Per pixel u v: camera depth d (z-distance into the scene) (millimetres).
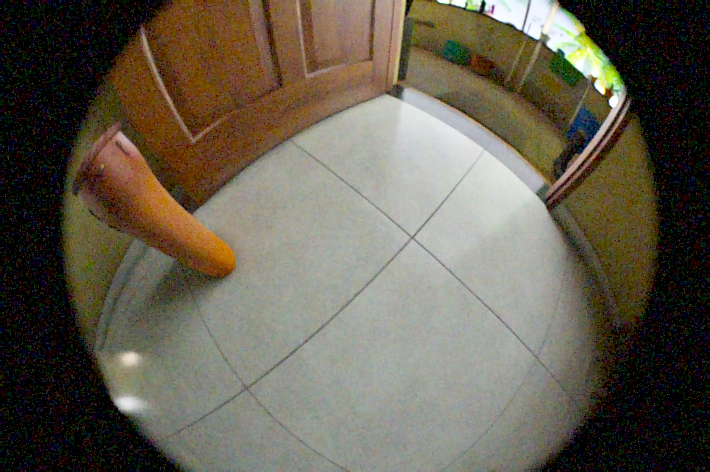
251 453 181
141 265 407
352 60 567
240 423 237
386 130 689
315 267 451
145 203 144
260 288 421
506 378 299
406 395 313
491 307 400
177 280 406
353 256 465
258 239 479
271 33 288
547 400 208
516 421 208
